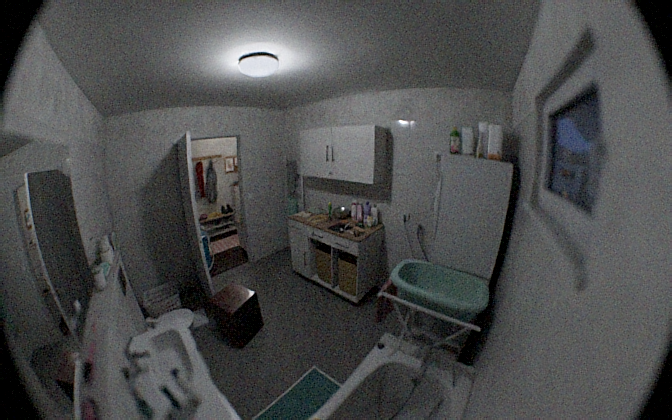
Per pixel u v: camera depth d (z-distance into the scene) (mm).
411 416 1036
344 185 2909
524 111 930
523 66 790
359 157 2284
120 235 1625
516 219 1085
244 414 1119
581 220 304
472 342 1526
